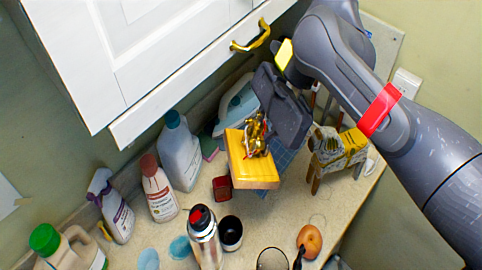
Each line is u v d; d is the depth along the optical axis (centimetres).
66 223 94.0
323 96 121.4
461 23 75.1
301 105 66.4
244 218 102.5
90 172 94.8
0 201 77.0
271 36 130.1
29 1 35.9
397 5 84.7
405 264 134.7
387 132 42.5
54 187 87.4
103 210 88.9
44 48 40.2
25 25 44.3
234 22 65.0
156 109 58.4
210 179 111.2
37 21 37.4
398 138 41.7
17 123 72.3
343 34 49.8
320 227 99.4
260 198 106.1
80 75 44.5
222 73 123.0
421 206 43.4
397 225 126.8
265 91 74.1
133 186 109.6
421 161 41.5
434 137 40.9
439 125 41.5
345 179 108.3
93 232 102.7
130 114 54.1
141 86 53.8
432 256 120.1
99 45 44.7
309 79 65.4
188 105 115.9
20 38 65.2
